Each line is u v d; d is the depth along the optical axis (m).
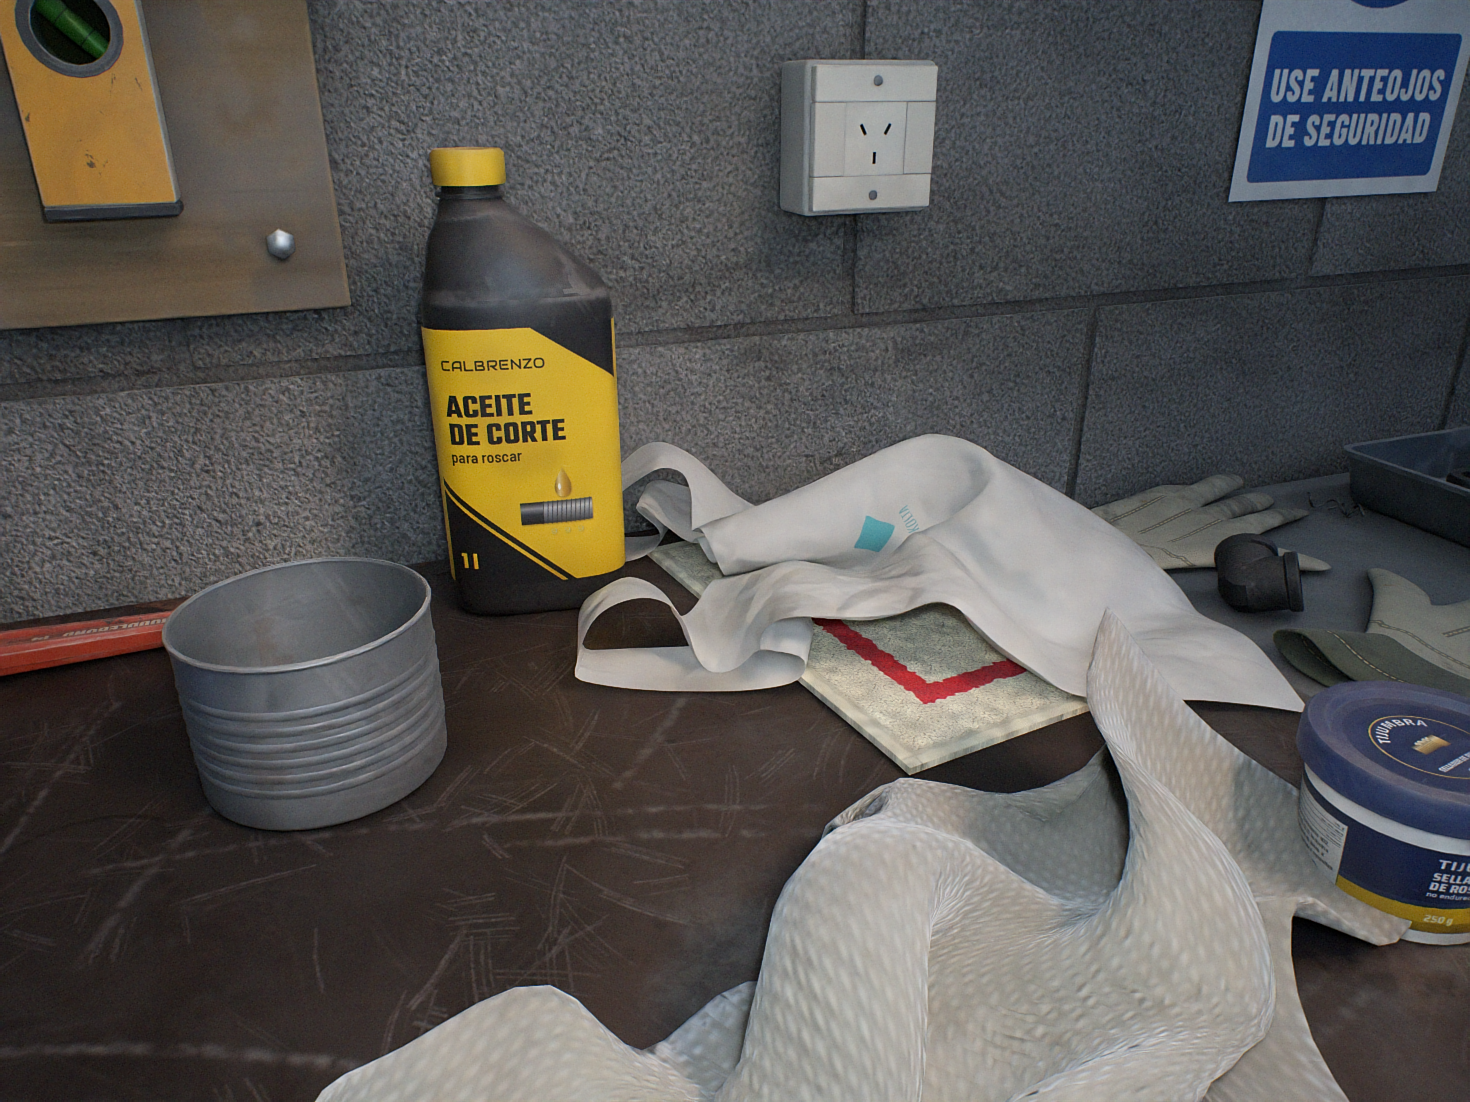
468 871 0.393
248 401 0.588
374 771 0.416
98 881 0.389
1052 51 0.680
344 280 0.565
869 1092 0.249
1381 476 0.808
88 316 0.530
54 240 0.513
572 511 0.565
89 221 0.515
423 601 0.457
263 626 0.471
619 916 0.371
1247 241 0.794
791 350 0.694
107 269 0.525
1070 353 0.774
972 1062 0.294
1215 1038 0.266
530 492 0.555
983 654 0.531
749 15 0.607
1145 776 0.316
